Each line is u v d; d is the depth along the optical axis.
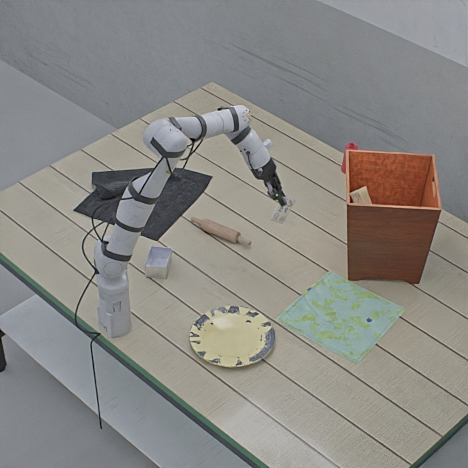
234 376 3.155
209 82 4.791
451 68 3.770
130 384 3.851
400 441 2.968
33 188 3.839
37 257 3.550
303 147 4.050
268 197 3.812
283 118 4.551
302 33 4.225
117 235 3.022
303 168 3.948
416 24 3.788
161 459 3.590
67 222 3.693
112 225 3.683
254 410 3.055
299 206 3.775
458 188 4.023
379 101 4.104
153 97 5.149
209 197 3.808
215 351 3.222
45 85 5.818
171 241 3.622
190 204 3.770
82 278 3.474
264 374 3.163
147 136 2.879
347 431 2.997
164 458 3.593
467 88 3.761
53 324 4.079
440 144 3.984
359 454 2.933
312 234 3.659
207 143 4.062
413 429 3.002
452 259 3.568
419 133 4.034
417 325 3.326
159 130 2.868
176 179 3.873
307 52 4.257
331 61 4.186
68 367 3.909
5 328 4.057
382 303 3.400
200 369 3.175
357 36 4.022
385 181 3.522
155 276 3.475
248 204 3.780
